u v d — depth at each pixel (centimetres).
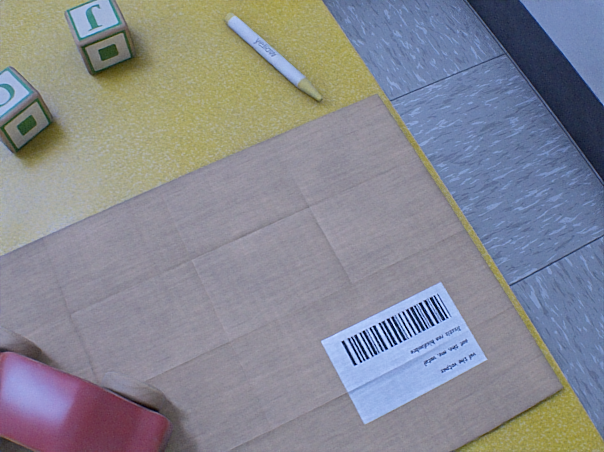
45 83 45.7
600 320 85.5
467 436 36.0
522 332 38.4
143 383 34.1
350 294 39.3
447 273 39.9
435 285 39.6
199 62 46.3
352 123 44.0
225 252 40.3
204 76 45.9
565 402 37.0
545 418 36.7
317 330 38.4
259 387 37.1
